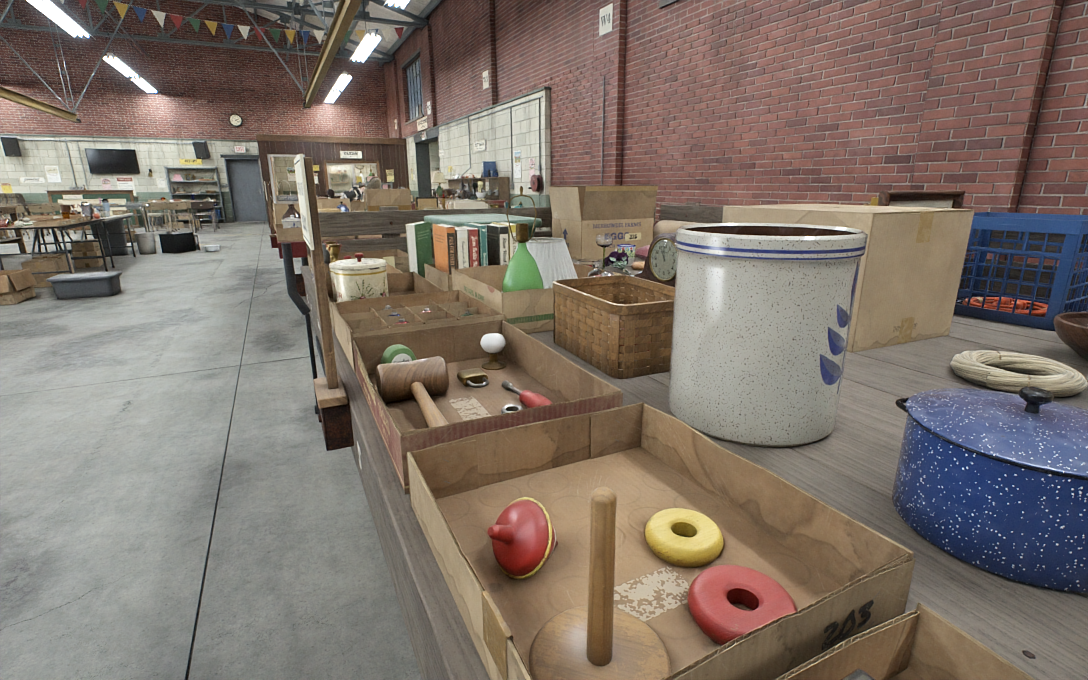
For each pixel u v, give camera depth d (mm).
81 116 15895
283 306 5456
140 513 2007
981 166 3378
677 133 5966
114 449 2498
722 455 635
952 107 3482
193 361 3752
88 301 5741
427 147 16186
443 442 674
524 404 917
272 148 15474
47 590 1626
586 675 401
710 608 454
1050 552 497
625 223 2781
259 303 5601
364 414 907
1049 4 2997
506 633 369
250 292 6185
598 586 390
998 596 502
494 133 10428
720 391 789
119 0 14280
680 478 697
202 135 17276
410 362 946
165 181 17144
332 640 1442
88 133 16055
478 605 422
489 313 1300
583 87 7566
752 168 5098
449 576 501
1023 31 3112
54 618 1520
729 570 499
